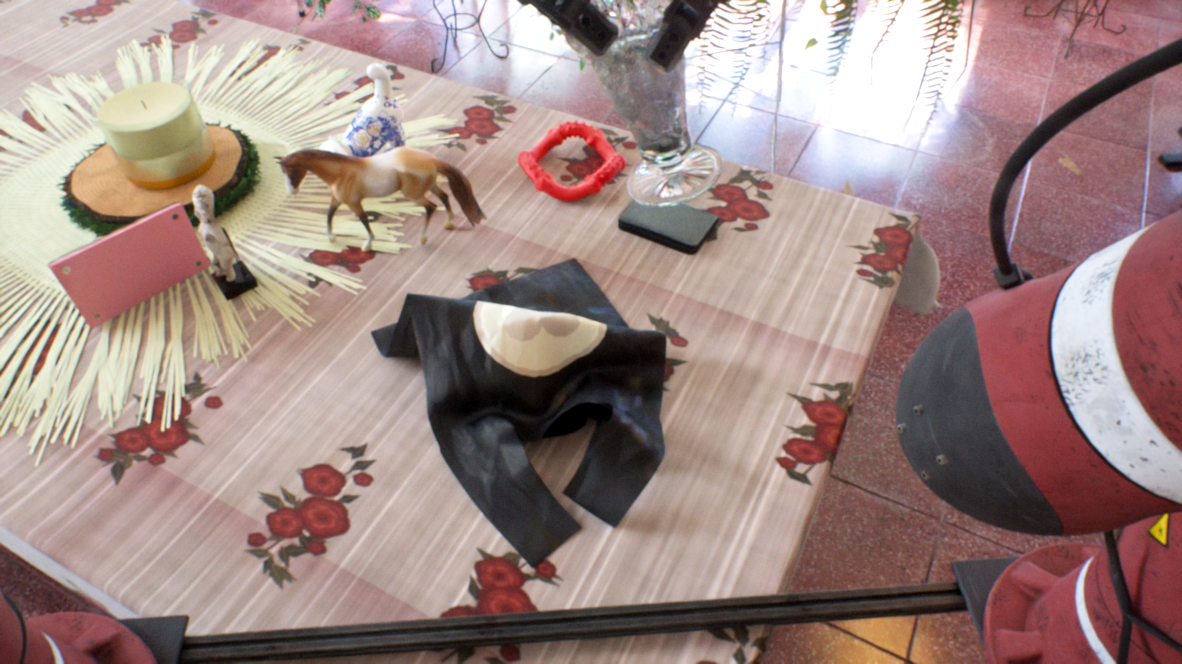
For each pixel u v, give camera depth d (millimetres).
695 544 739
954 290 2005
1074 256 2081
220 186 1057
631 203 1049
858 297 943
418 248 1016
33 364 895
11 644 492
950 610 688
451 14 2743
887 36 2853
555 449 811
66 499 779
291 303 952
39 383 876
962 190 2268
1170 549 505
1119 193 2249
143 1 1476
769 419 831
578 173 1115
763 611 676
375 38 2899
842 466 1668
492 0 3082
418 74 1289
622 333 839
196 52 1351
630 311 937
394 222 1051
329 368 887
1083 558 686
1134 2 2993
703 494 774
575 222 1045
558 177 1110
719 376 871
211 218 888
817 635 1435
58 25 1425
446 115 1216
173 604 704
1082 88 2609
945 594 687
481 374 811
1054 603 621
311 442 821
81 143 1179
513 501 765
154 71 1315
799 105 2568
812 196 1068
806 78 2675
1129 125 2467
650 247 1011
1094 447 299
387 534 750
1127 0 3005
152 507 773
